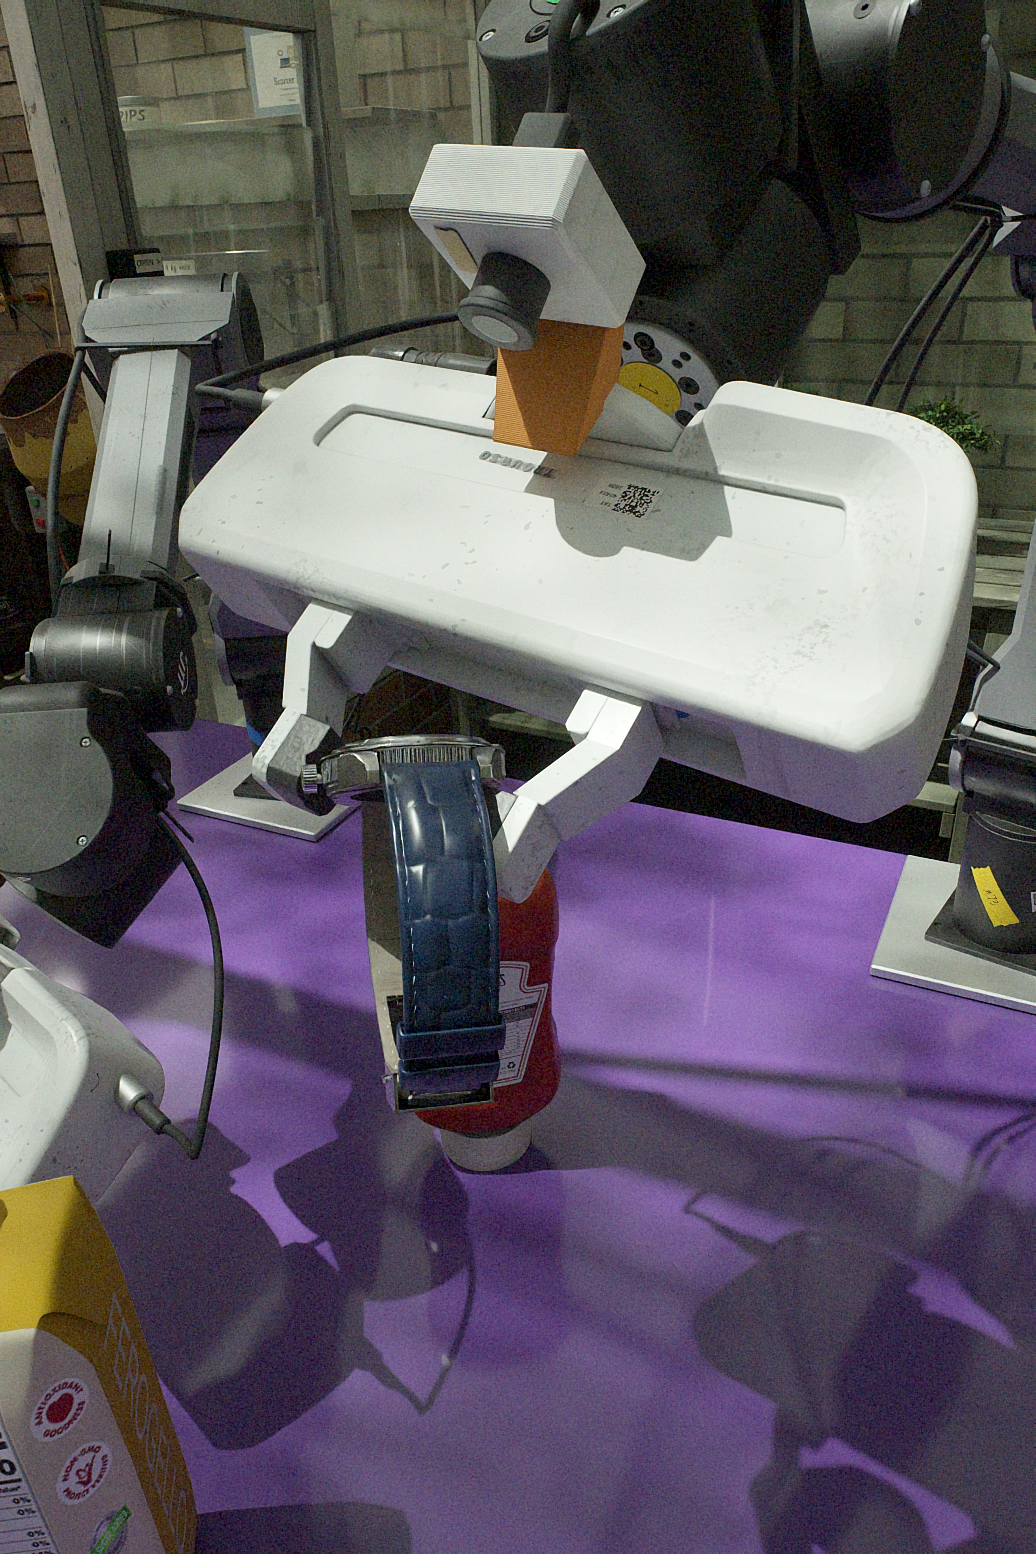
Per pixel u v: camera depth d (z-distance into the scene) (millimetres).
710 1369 462
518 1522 412
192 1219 544
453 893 207
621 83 226
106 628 464
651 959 711
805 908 754
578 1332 480
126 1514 325
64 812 388
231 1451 441
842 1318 480
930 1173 548
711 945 722
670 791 2742
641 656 224
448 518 259
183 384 570
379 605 256
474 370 301
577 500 253
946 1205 530
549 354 240
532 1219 535
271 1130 594
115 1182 567
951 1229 518
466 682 272
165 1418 363
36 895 434
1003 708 634
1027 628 611
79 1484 306
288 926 763
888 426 221
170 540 517
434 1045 209
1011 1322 475
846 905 754
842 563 219
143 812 422
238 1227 538
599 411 245
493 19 244
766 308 268
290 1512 419
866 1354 465
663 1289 497
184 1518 372
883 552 216
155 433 545
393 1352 476
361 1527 413
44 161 1403
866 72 279
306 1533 412
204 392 343
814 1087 604
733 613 222
